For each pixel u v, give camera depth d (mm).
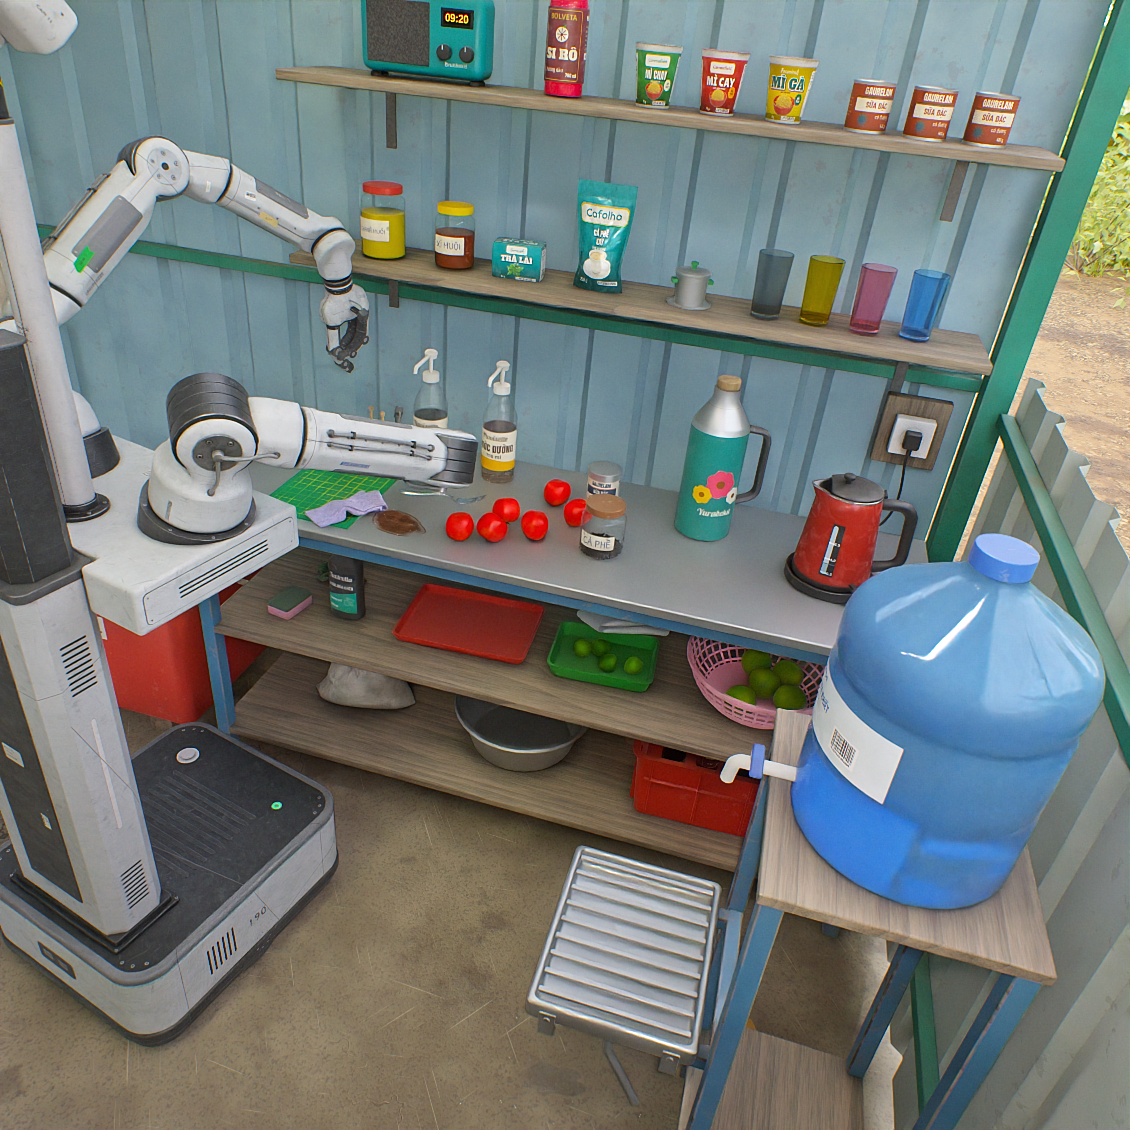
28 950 1740
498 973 1902
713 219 1919
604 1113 1677
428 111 1984
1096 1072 991
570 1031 1807
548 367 2190
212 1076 1676
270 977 1852
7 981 1799
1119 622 1215
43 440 1185
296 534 1490
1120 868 1035
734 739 1913
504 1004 1844
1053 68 1633
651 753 2303
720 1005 1323
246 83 2049
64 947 1619
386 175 2066
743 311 1859
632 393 2164
